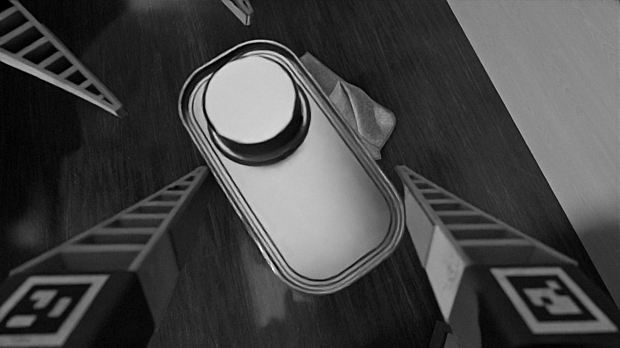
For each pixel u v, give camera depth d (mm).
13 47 152
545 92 619
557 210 649
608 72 503
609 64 498
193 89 147
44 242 594
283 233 132
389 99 720
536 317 70
